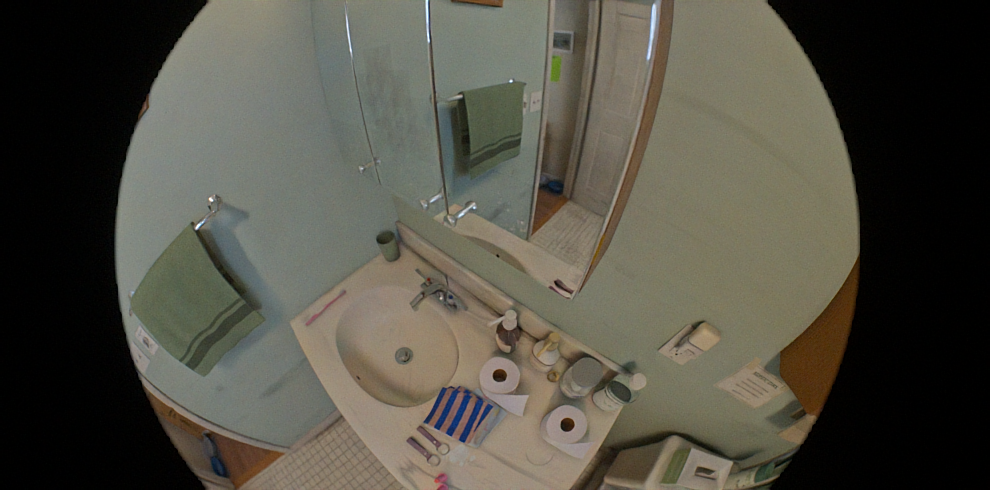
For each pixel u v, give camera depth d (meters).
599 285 0.449
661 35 0.114
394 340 0.813
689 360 0.373
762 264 0.206
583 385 0.481
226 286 0.409
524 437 0.493
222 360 0.479
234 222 0.441
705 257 0.274
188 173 0.278
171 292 0.254
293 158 0.518
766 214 0.180
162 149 0.178
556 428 0.442
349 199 0.723
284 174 0.516
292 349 0.743
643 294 0.387
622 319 0.453
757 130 0.147
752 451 0.274
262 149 0.435
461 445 0.480
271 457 0.794
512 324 0.577
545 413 0.535
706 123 0.192
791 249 0.161
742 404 0.294
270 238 0.552
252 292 0.548
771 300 0.206
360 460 0.952
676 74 0.185
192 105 0.212
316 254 0.706
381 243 0.881
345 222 0.749
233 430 0.513
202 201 0.340
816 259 0.125
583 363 0.518
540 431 0.498
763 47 0.080
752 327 0.245
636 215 0.325
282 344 0.698
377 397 0.587
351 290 0.801
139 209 0.149
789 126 0.107
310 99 0.474
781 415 0.191
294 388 0.801
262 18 0.236
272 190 0.506
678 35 0.153
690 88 0.183
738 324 0.265
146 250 0.193
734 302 0.261
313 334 0.670
